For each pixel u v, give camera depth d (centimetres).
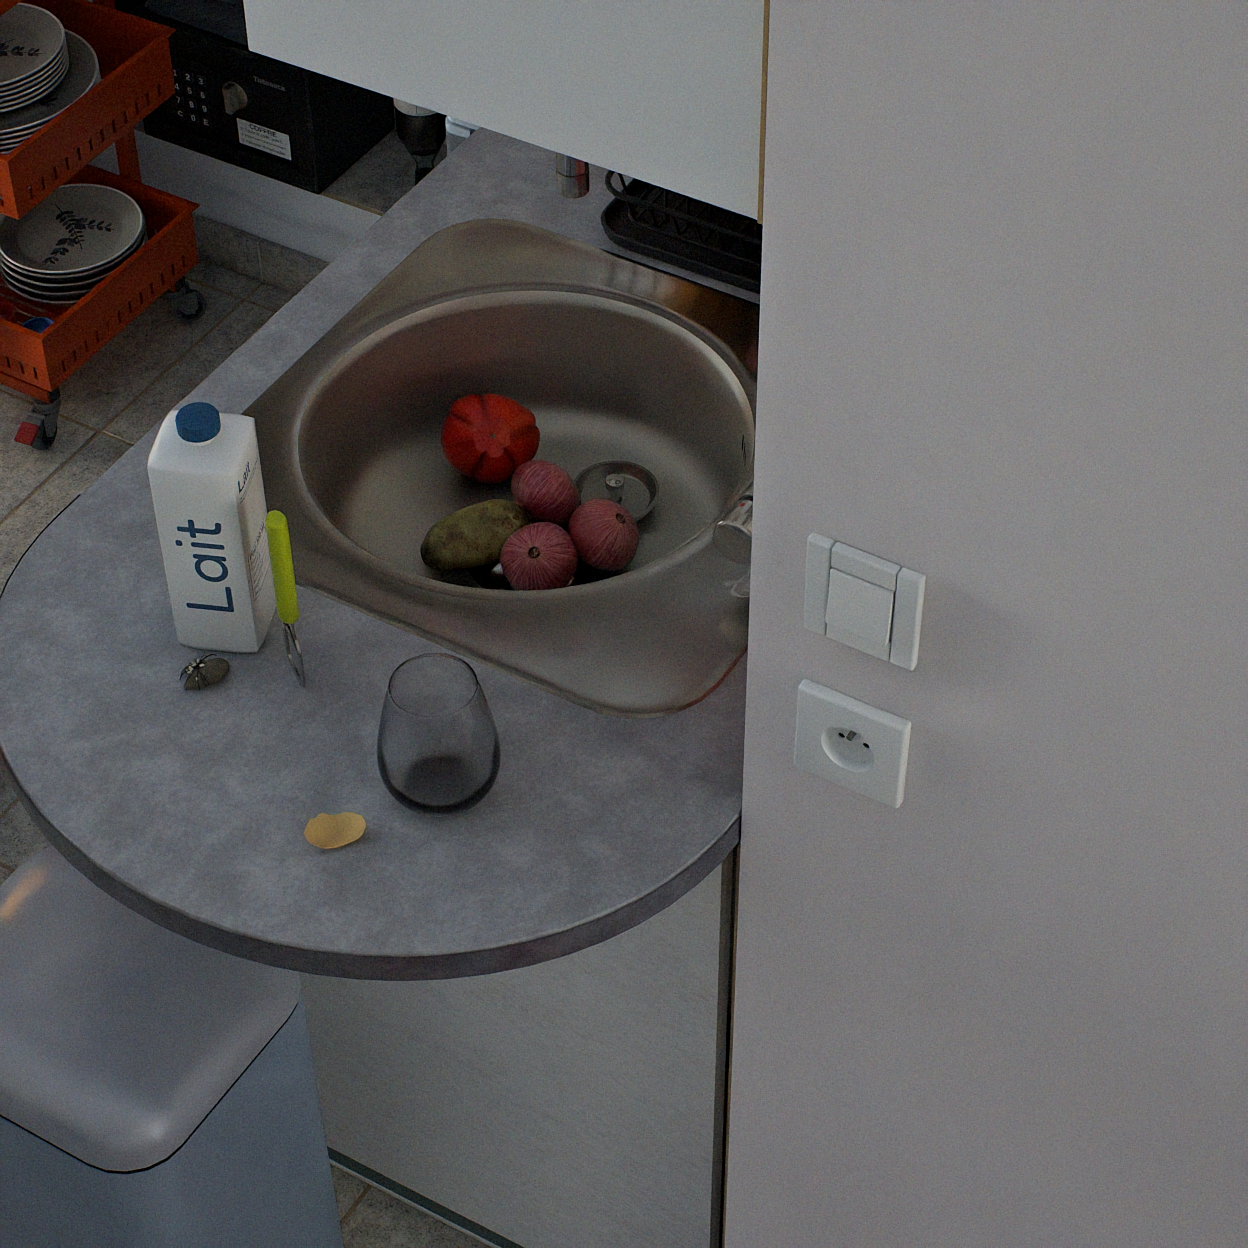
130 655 207.0
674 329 235.8
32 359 349.8
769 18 147.4
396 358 238.2
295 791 196.9
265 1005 218.5
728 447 235.0
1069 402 153.6
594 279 240.1
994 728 174.7
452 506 240.6
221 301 383.6
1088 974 185.6
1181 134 137.9
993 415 157.4
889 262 154.1
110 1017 214.4
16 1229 229.2
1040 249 147.7
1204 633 159.4
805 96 149.6
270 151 368.6
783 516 172.5
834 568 171.9
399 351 238.0
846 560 170.6
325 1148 240.0
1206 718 163.8
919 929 192.5
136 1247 218.4
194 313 378.1
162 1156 210.7
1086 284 147.5
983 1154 206.3
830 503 169.4
